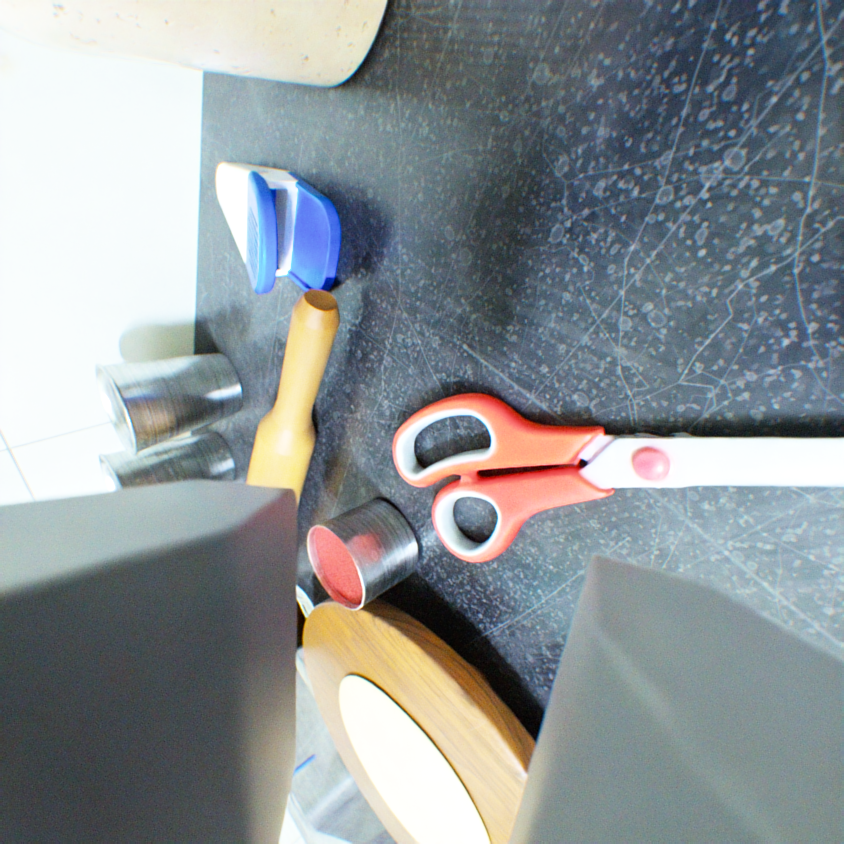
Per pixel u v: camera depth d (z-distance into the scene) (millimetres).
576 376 157
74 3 119
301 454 284
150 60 147
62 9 120
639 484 146
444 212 173
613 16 116
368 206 200
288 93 212
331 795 893
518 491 181
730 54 103
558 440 159
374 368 236
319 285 234
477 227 165
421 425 210
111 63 234
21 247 277
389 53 166
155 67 245
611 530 168
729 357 124
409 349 212
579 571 186
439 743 255
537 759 57
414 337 207
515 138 144
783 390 118
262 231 199
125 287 336
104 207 286
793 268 108
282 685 71
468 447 207
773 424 122
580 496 161
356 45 165
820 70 95
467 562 236
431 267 186
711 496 139
